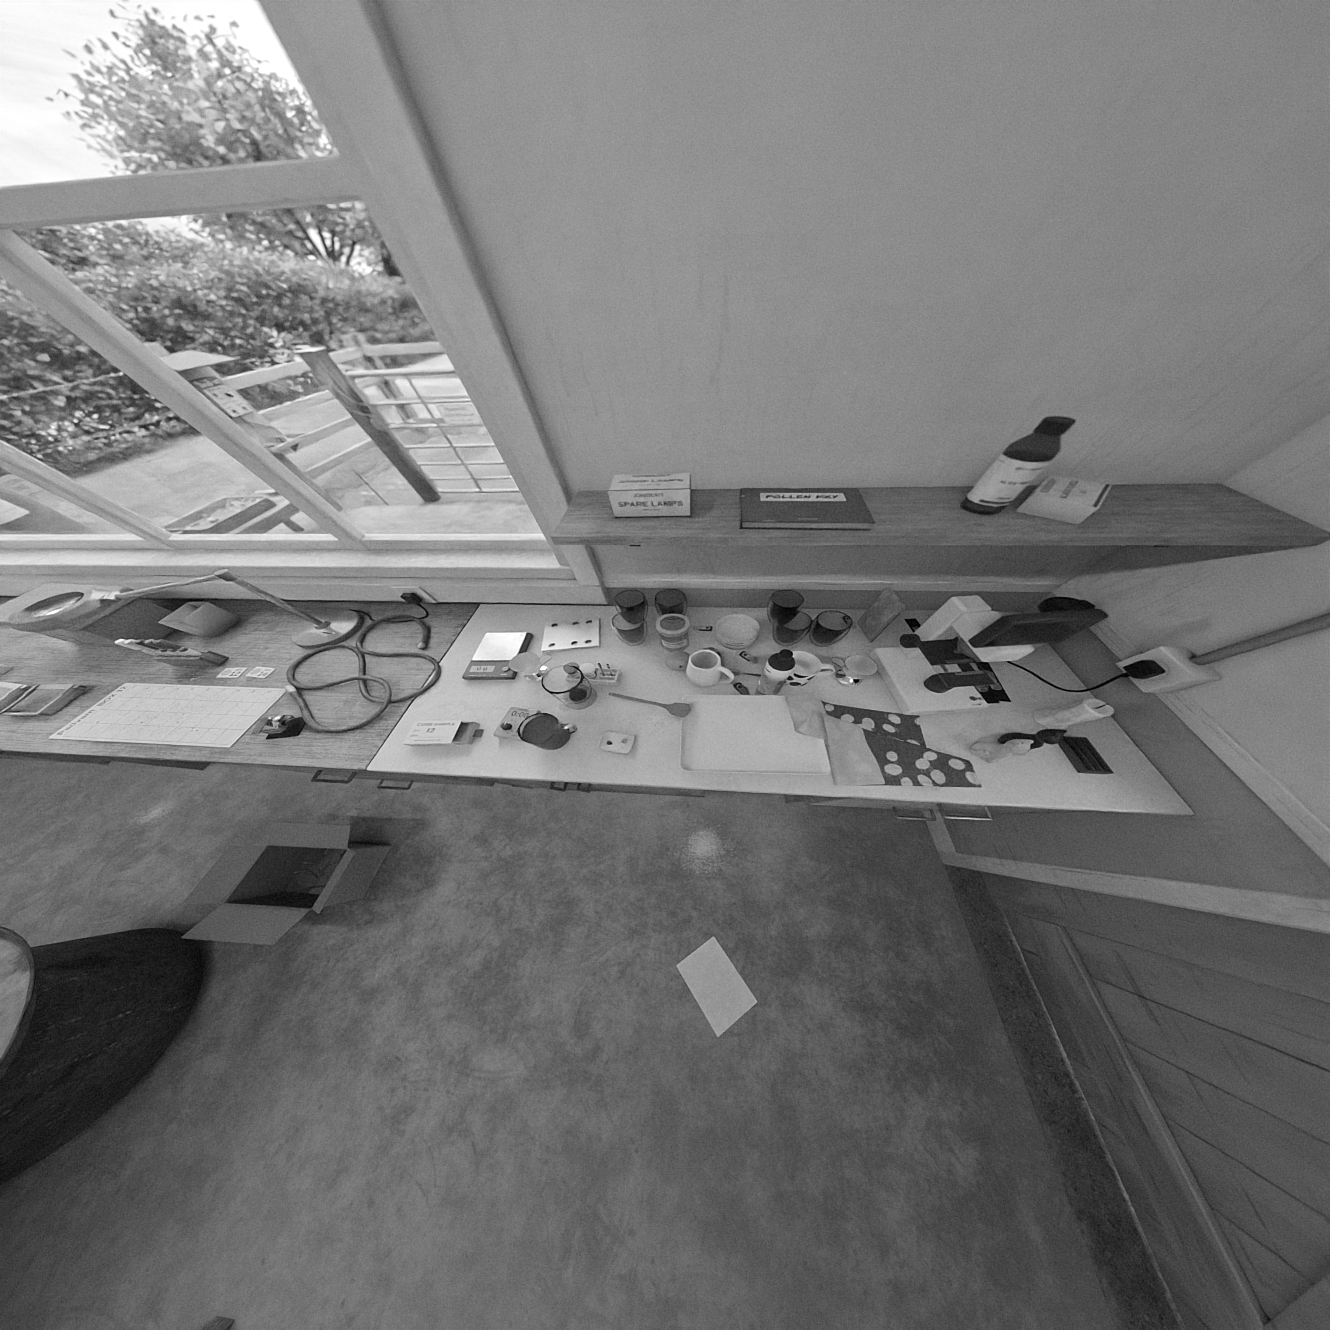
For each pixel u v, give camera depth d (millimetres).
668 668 870
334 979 1087
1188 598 628
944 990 1016
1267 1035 601
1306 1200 557
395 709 821
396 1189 831
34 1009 800
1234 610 573
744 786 668
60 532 1738
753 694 808
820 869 1228
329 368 2390
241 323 5496
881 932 1108
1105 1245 749
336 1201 824
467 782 1055
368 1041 995
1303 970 557
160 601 1149
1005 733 718
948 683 641
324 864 1298
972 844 1098
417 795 1463
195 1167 864
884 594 812
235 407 2498
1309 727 498
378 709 801
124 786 1544
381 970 1096
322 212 16241
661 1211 798
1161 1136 716
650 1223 788
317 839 1181
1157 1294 712
